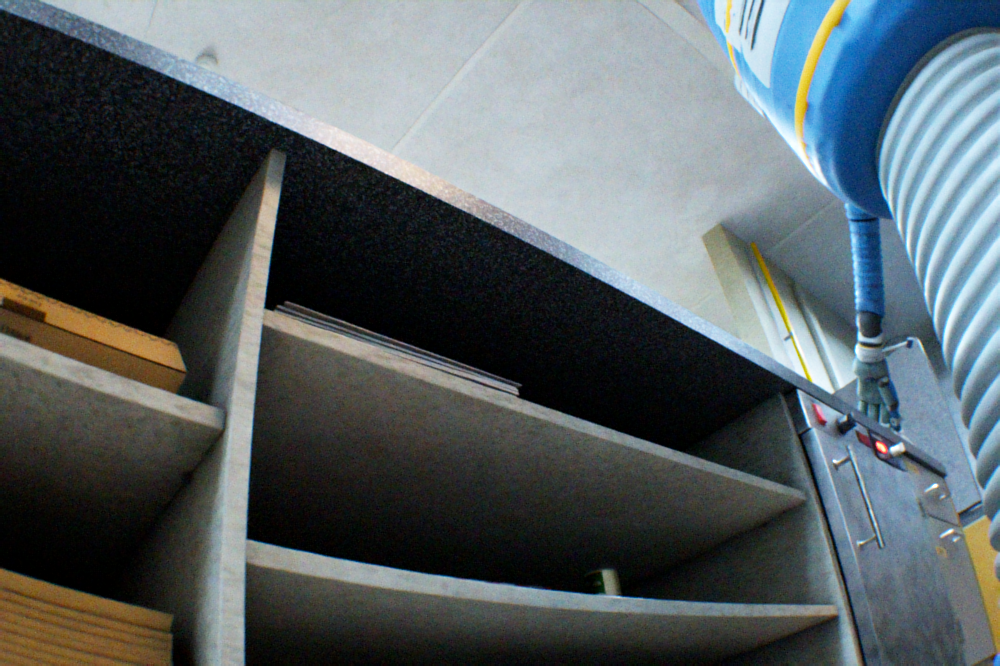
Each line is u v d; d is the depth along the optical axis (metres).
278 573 0.475
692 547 1.178
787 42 0.781
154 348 0.534
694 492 0.971
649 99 3.379
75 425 0.478
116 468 0.536
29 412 0.459
